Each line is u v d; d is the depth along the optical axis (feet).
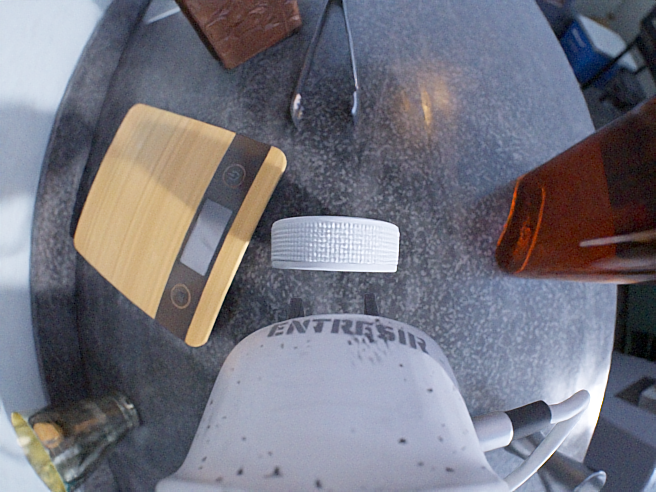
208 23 0.538
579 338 0.559
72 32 0.562
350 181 0.671
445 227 0.637
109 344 0.700
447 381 0.183
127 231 0.652
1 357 0.386
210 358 0.662
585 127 0.613
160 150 0.666
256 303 0.664
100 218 0.670
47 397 0.505
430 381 0.174
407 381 0.168
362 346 0.195
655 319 1.968
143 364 0.680
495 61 0.666
